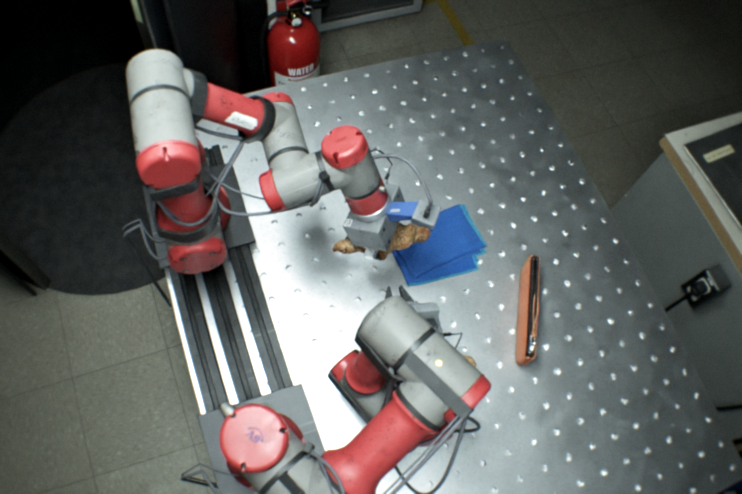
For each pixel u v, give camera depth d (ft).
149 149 2.109
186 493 5.099
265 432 2.410
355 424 3.256
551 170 4.128
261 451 2.374
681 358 3.592
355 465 2.344
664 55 8.121
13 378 5.368
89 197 6.288
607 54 7.990
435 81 4.385
